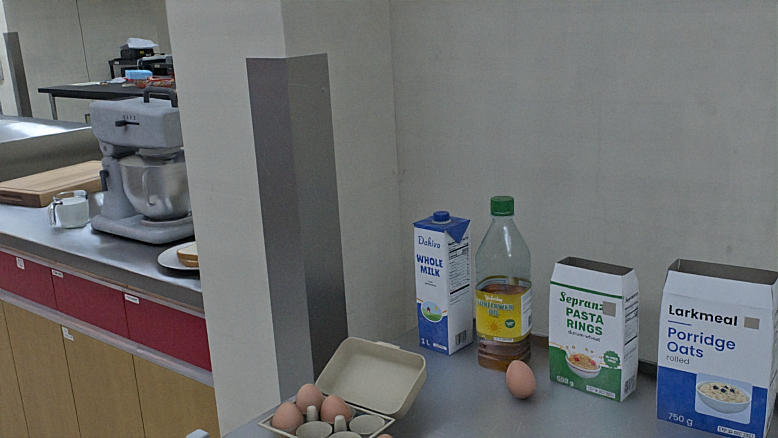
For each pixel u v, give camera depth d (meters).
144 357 1.815
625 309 1.084
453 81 1.361
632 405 1.110
